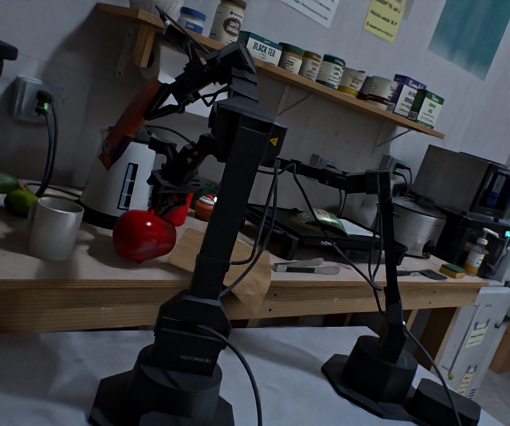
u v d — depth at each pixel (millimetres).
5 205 1056
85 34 1329
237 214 688
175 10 1295
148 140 1188
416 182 2336
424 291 1721
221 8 1433
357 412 926
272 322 2245
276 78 1692
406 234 1952
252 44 1531
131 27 1393
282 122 1859
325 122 1998
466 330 2206
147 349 744
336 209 2237
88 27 1328
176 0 1268
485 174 2125
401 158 2329
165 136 1580
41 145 1361
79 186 1467
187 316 699
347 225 1807
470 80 2520
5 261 859
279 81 1781
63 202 963
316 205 2144
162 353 704
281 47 1600
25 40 1249
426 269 1825
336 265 1515
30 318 864
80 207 955
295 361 1039
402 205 1946
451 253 2156
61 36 1295
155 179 1019
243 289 1117
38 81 1261
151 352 729
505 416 3072
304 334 1183
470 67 2478
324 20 1806
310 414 870
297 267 1305
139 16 1162
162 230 1000
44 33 1269
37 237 905
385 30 2017
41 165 1379
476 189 2143
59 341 845
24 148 1337
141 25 1301
